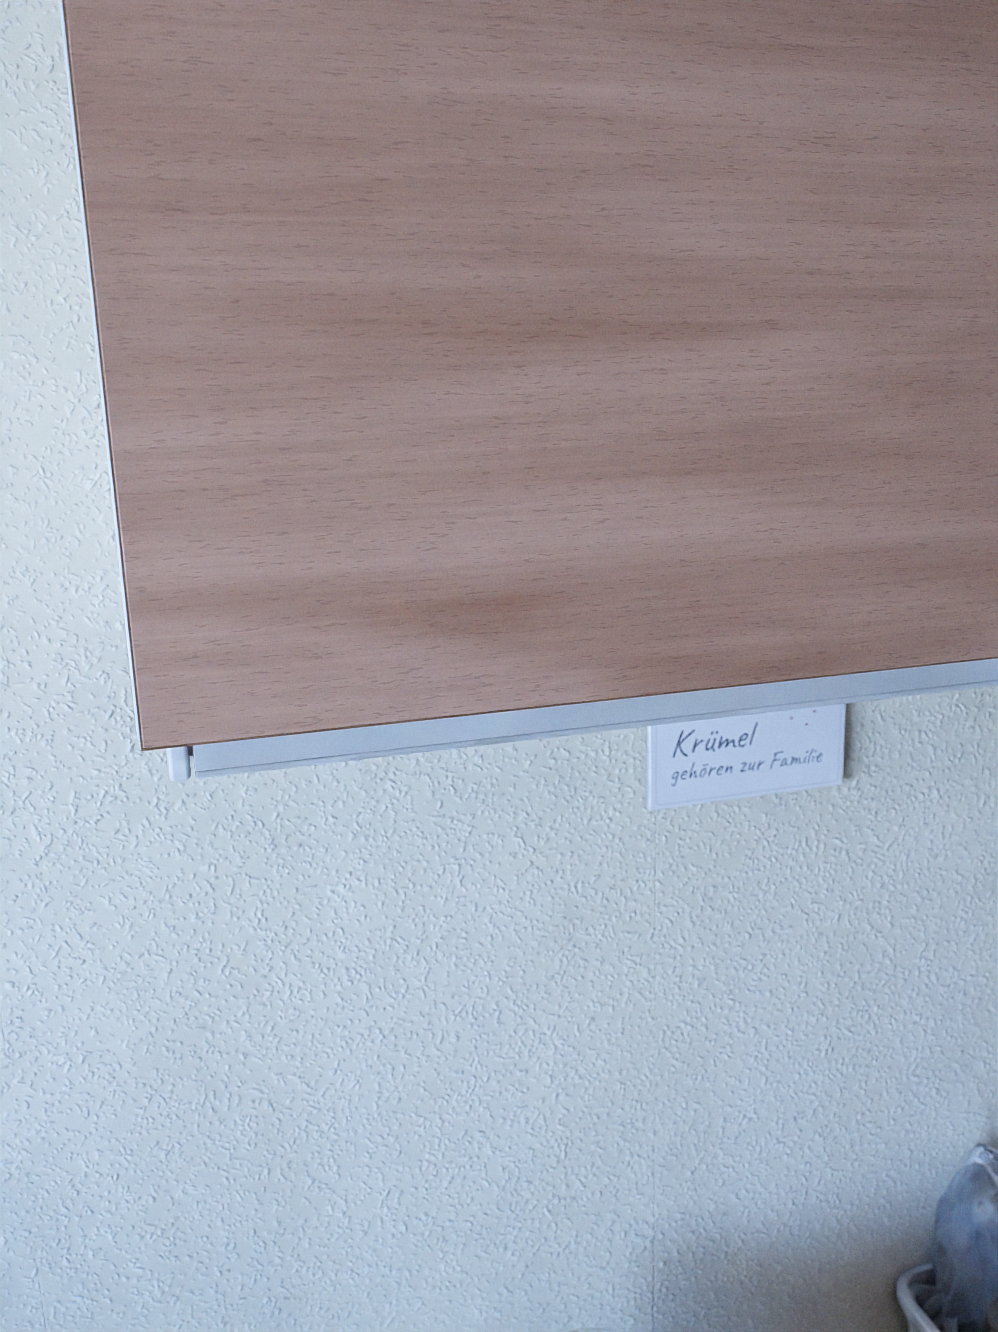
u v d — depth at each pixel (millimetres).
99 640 797
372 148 475
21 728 795
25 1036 842
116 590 793
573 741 918
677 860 970
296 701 516
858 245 547
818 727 964
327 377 490
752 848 989
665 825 959
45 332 746
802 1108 1067
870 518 581
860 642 595
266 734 516
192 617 495
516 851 925
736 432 550
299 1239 944
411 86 474
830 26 520
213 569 493
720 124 515
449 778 894
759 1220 1082
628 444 535
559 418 523
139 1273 910
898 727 1005
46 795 809
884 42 529
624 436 534
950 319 569
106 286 458
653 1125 1022
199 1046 883
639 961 981
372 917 901
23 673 787
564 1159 1003
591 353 521
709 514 555
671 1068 1015
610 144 503
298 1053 908
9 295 735
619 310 520
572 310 514
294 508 498
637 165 508
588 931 960
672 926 983
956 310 569
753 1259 1090
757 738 950
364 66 467
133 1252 904
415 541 516
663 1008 998
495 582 531
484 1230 995
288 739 577
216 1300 935
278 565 501
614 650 556
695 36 503
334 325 486
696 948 995
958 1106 1123
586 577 544
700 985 1004
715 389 542
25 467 760
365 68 468
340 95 467
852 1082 1078
